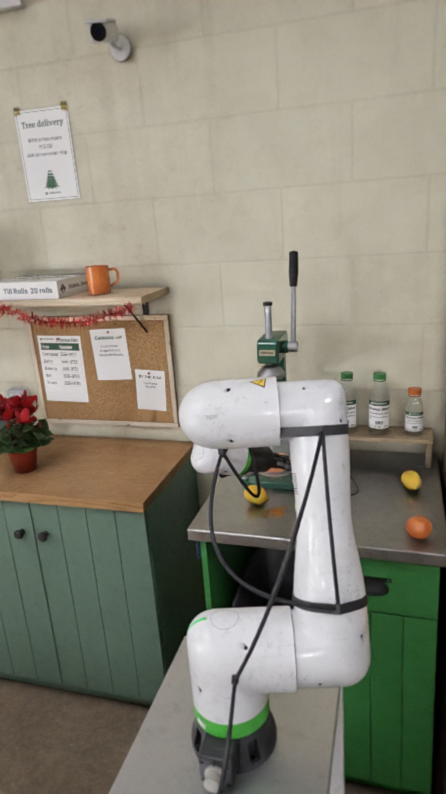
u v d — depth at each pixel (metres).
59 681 2.181
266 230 1.916
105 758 1.980
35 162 2.071
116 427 2.331
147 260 2.069
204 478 2.287
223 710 0.962
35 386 2.382
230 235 1.956
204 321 2.080
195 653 0.959
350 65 1.701
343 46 1.692
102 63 1.901
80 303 1.928
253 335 2.043
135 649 2.019
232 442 0.992
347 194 1.811
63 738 2.068
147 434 2.299
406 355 1.913
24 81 1.995
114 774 1.922
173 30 1.809
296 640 0.950
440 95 1.661
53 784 1.906
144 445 2.239
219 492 1.821
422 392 1.936
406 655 1.569
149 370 2.188
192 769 1.004
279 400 0.980
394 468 1.897
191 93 1.851
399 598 1.521
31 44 1.949
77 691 2.260
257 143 1.840
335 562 0.931
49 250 2.168
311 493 0.975
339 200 1.823
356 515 1.631
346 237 1.852
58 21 1.901
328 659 0.938
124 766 1.019
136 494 1.849
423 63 1.649
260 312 2.010
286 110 1.787
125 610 1.976
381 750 1.693
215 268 2.007
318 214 1.854
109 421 2.308
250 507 1.716
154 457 2.121
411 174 1.743
